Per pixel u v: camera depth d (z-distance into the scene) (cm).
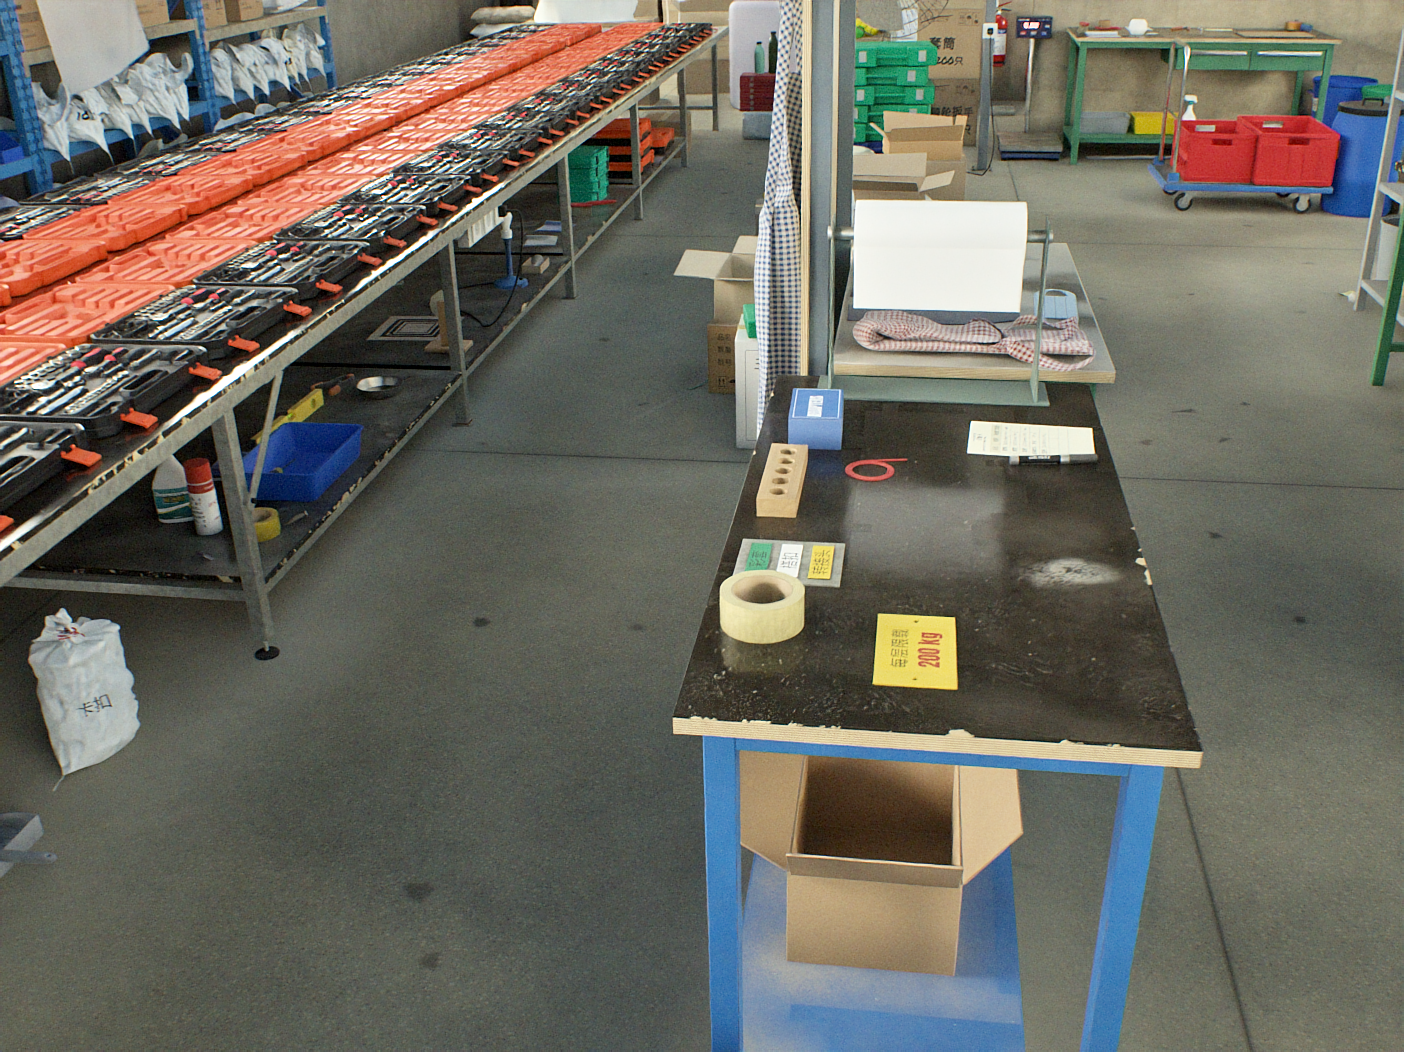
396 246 386.1
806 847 230.0
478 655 322.1
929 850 228.3
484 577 358.6
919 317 281.3
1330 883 241.0
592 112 610.5
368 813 267.4
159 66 739.7
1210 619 328.8
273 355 299.6
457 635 331.0
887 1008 196.7
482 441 447.2
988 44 809.6
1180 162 763.8
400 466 429.5
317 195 435.0
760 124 959.3
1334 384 478.3
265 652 323.2
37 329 306.0
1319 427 441.2
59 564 327.3
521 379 502.9
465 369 455.9
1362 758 275.0
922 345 268.0
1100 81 894.6
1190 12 866.8
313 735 292.8
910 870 186.8
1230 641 319.1
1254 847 250.8
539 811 266.9
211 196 441.0
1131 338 530.7
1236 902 237.4
